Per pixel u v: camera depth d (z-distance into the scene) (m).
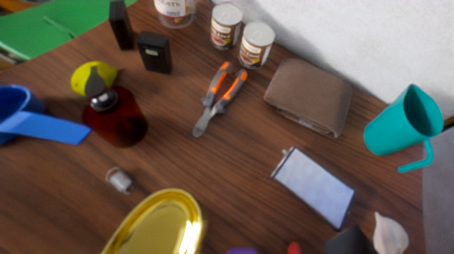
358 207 0.422
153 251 0.250
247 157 0.434
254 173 0.415
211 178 0.382
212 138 0.437
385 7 0.512
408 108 0.530
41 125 0.313
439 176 1.190
